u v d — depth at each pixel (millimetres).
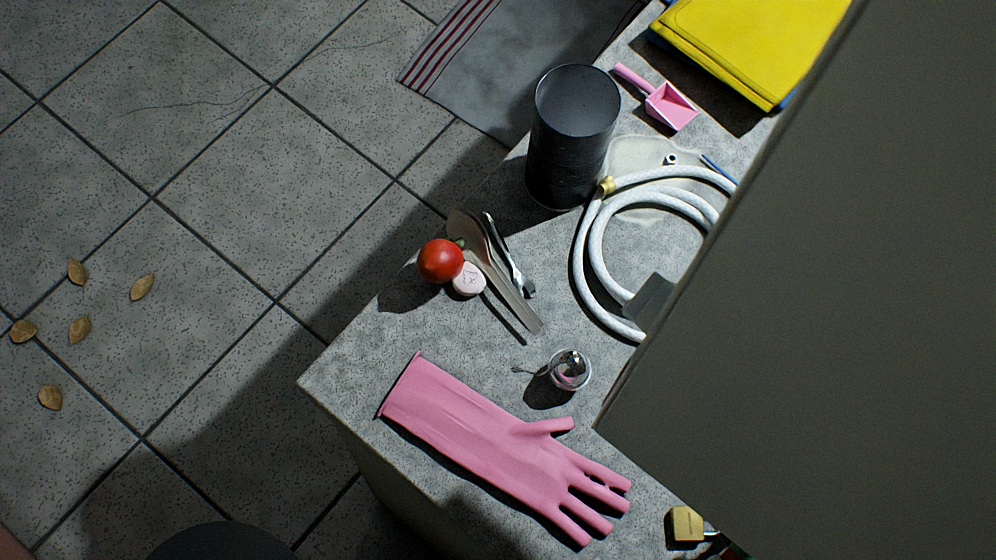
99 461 1958
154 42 2355
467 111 2297
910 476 412
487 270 1190
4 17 2372
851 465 444
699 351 464
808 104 277
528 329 1188
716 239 375
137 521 1915
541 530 1095
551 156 1127
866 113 264
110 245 2144
